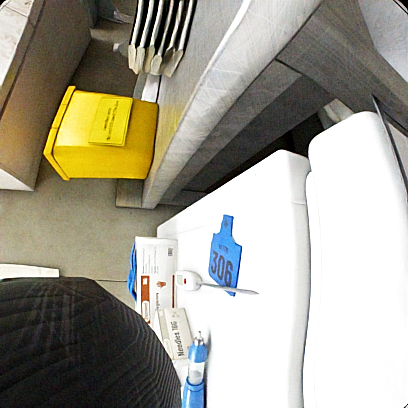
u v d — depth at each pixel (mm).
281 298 106
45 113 455
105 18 691
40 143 471
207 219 225
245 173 158
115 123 338
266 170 131
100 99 337
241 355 132
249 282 139
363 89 124
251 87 149
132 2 782
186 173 356
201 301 223
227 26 85
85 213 531
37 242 455
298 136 861
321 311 82
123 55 685
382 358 52
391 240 54
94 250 520
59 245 482
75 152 307
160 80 469
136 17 184
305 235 110
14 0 326
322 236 91
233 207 172
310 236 109
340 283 74
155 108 384
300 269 104
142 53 197
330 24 85
